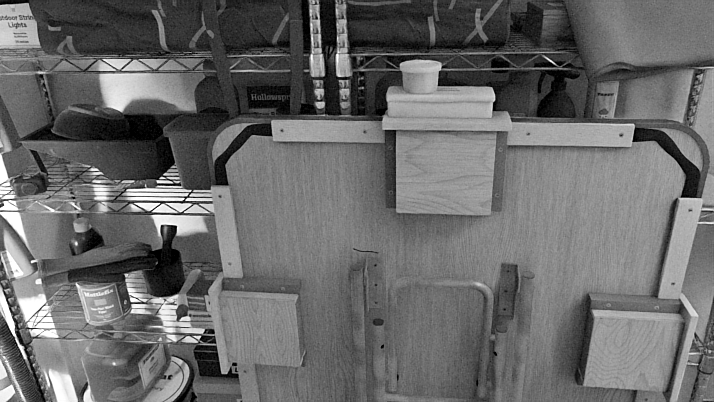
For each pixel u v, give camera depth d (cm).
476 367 126.2
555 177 105.8
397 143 101.6
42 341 162.7
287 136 108.0
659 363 113.5
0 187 142.3
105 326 147.6
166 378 163.5
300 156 110.7
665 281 110.3
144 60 149.9
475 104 98.2
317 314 125.8
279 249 120.1
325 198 113.8
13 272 136.7
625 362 114.5
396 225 114.2
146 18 104.8
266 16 105.0
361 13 104.5
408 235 114.8
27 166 148.1
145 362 153.8
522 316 112.6
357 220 114.9
